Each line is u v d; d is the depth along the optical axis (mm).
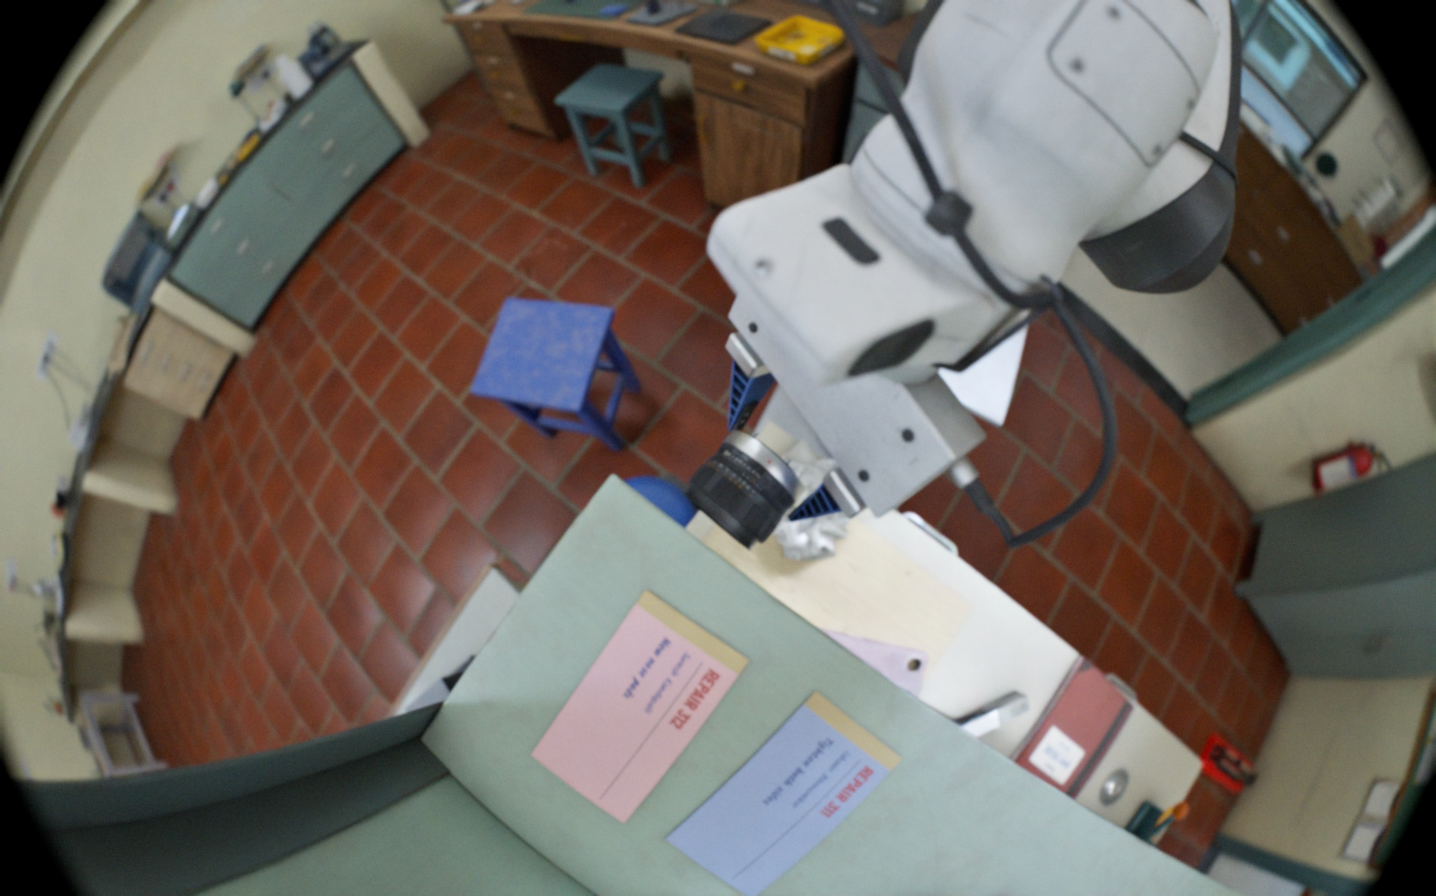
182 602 1514
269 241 1595
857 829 189
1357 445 585
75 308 640
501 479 1539
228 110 1013
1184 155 106
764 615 217
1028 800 183
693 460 1515
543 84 1566
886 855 184
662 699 209
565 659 217
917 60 107
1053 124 83
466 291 1730
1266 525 1176
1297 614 869
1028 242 116
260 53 891
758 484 292
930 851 182
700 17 956
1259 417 1033
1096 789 443
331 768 139
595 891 186
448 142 2009
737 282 140
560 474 1532
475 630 647
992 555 1390
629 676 213
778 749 201
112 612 1248
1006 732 482
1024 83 80
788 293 127
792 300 127
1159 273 144
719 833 192
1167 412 1448
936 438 185
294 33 1021
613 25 998
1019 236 115
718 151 1362
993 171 105
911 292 129
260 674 1414
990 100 90
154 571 1574
